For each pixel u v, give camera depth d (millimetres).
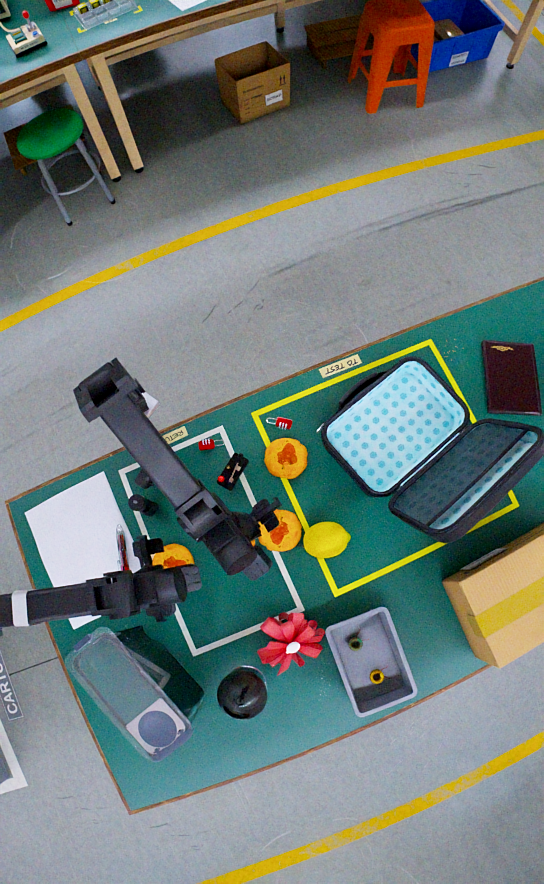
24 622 676
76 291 2052
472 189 2113
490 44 2255
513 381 1099
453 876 1488
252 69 2167
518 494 1056
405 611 1012
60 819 1579
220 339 1972
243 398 1126
